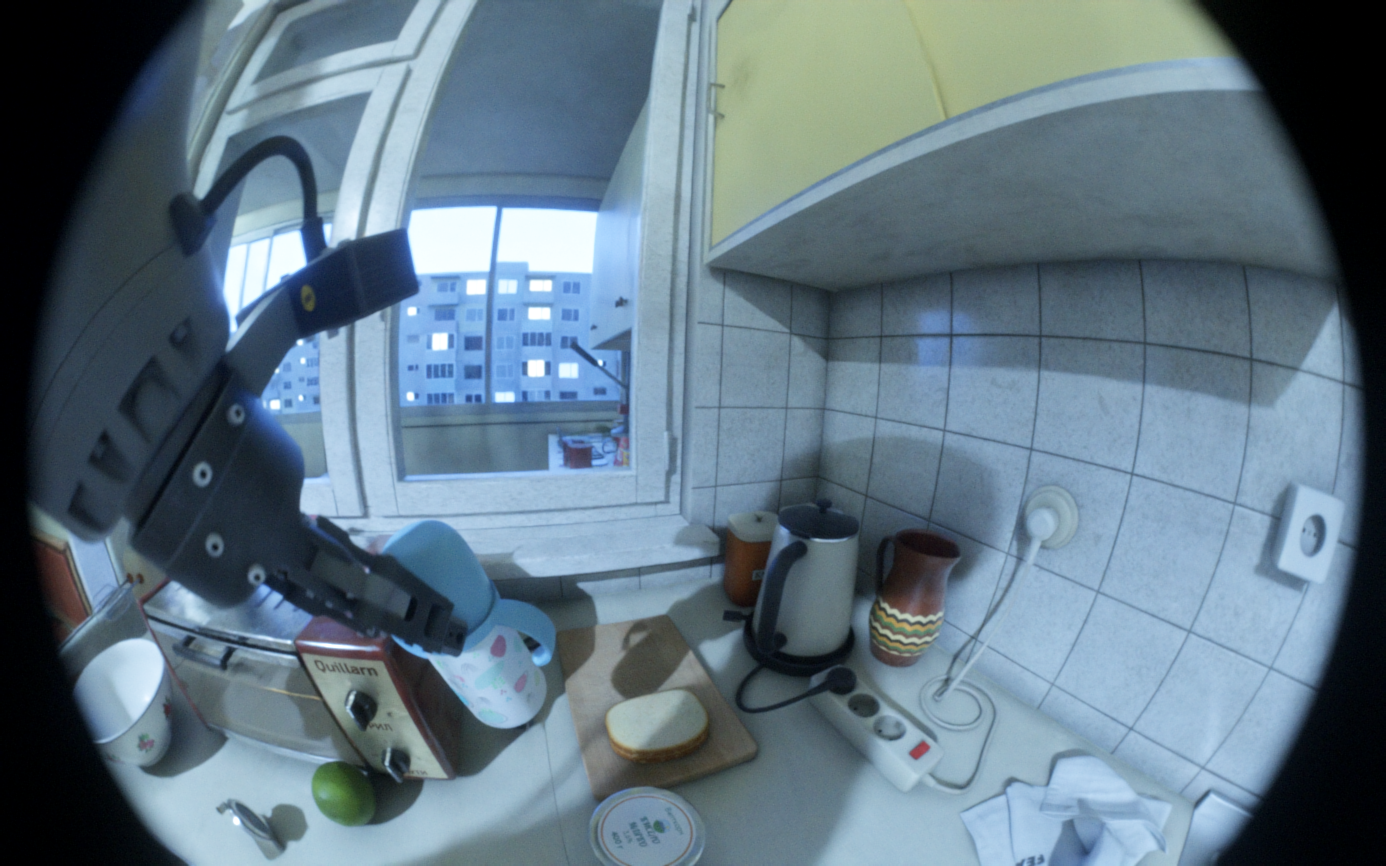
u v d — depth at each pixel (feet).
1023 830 0.454
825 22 0.806
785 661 1.584
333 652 0.581
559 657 1.530
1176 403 0.582
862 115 0.827
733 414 2.304
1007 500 1.333
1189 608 0.445
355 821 0.413
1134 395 0.756
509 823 0.701
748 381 2.301
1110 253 0.709
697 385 2.182
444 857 0.492
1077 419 1.007
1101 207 0.516
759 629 1.419
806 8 0.858
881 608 1.562
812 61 0.944
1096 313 0.866
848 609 1.579
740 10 1.294
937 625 1.413
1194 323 0.459
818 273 1.960
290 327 0.271
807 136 1.083
